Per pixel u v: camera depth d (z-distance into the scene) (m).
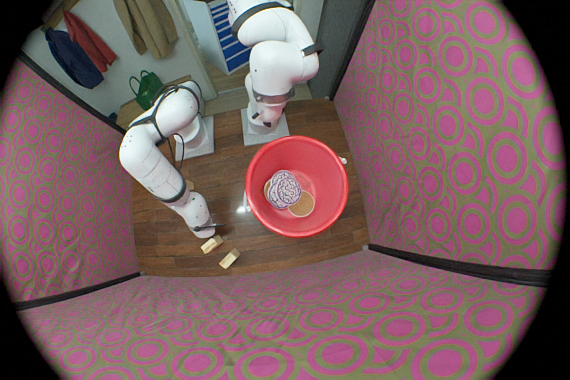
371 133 0.493
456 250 0.204
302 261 0.592
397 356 0.096
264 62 0.211
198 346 0.174
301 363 0.136
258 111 0.303
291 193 0.589
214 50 1.497
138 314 0.238
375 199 0.538
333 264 0.525
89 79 0.667
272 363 0.142
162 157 0.294
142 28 0.588
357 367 0.105
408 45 0.221
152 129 0.281
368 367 0.099
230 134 0.691
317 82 1.468
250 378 0.115
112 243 0.458
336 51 0.938
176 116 0.288
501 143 0.097
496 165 0.113
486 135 0.124
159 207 0.630
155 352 0.134
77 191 0.324
